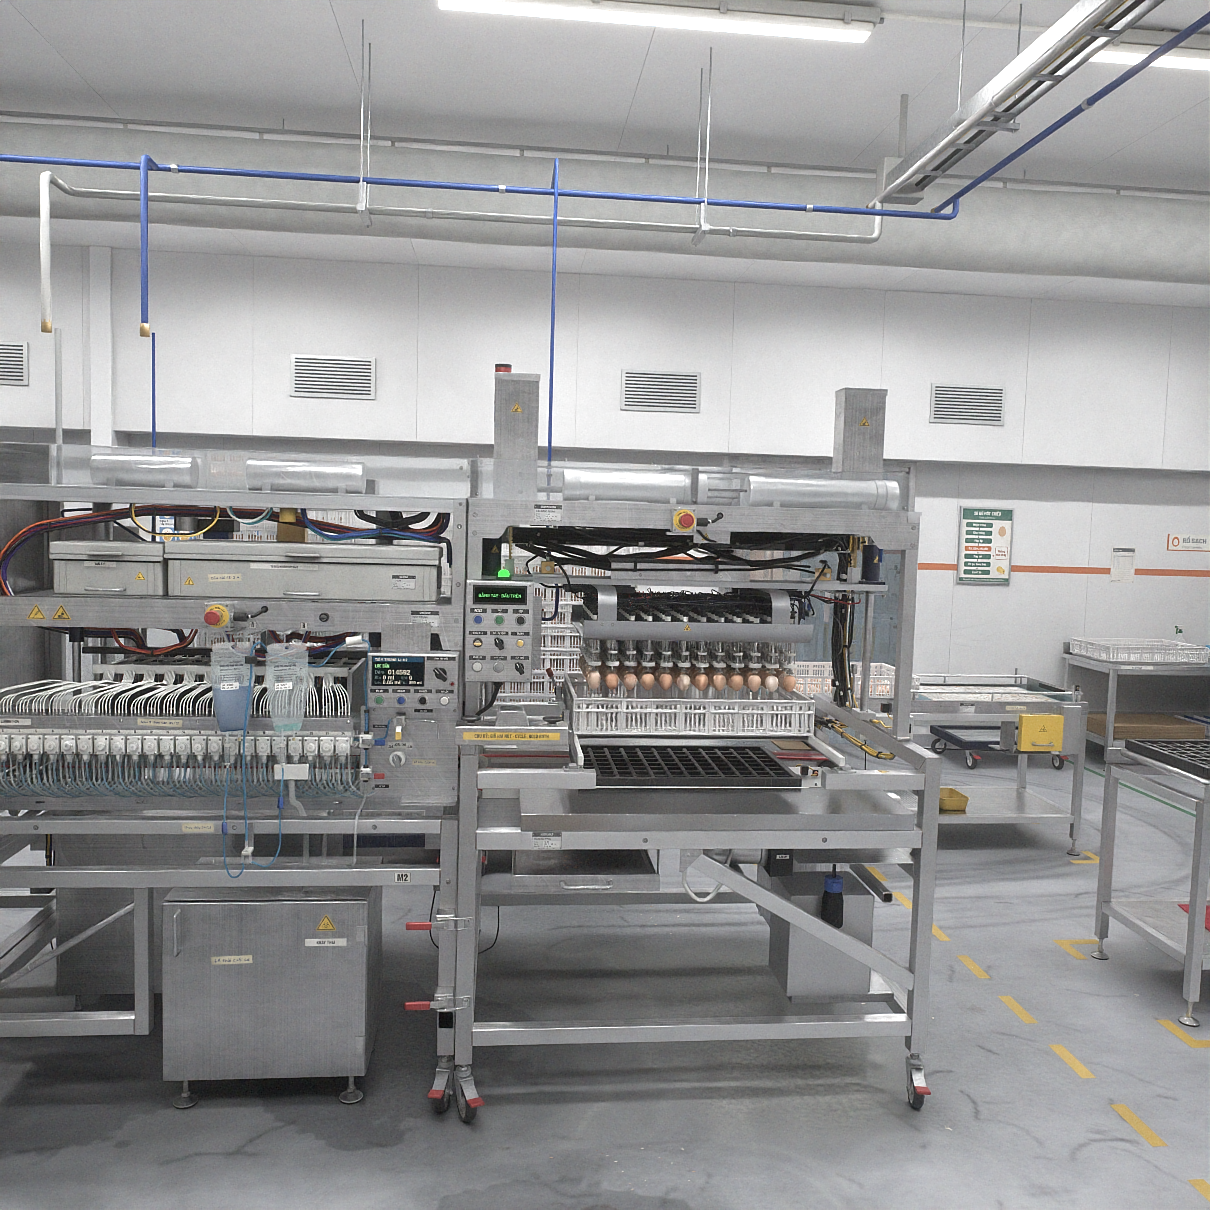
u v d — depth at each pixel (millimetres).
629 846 3083
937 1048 3593
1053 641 8552
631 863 3303
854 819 3148
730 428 7835
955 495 8368
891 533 3341
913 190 4310
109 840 3558
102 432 7338
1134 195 5512
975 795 6183
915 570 3362
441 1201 2714
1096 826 6386
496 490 3470
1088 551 8522
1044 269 5156
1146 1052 3608
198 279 7361
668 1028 3140
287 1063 3091
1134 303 8073
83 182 4559
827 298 7833
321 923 3068
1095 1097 3310
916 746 3317
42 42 4070
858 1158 2953
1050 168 5142
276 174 3848
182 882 3012
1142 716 8377
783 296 7797
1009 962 4329
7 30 3975
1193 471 8421
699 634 3350
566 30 3841
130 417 7388
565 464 8028
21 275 7239
